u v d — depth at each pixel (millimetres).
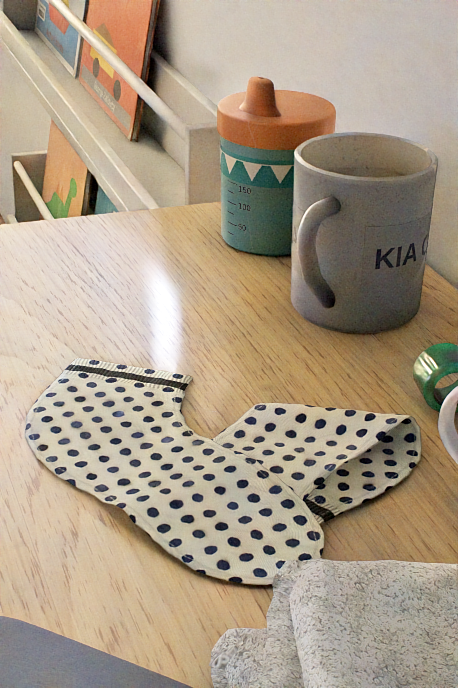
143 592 521
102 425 631
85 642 493
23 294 770
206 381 679
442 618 458
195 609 512
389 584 464
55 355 701
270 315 752
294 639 454
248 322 744
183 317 747
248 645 458
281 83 1075
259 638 462
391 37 870
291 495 573
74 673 463
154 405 649
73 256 822
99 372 679
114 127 1461
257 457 599
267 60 1099
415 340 728
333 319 730
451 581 471
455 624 456
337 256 710
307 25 1005
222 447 608
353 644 440
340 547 551
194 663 484
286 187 804
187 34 1305
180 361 699
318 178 697
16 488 585
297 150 723
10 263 810
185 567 536
